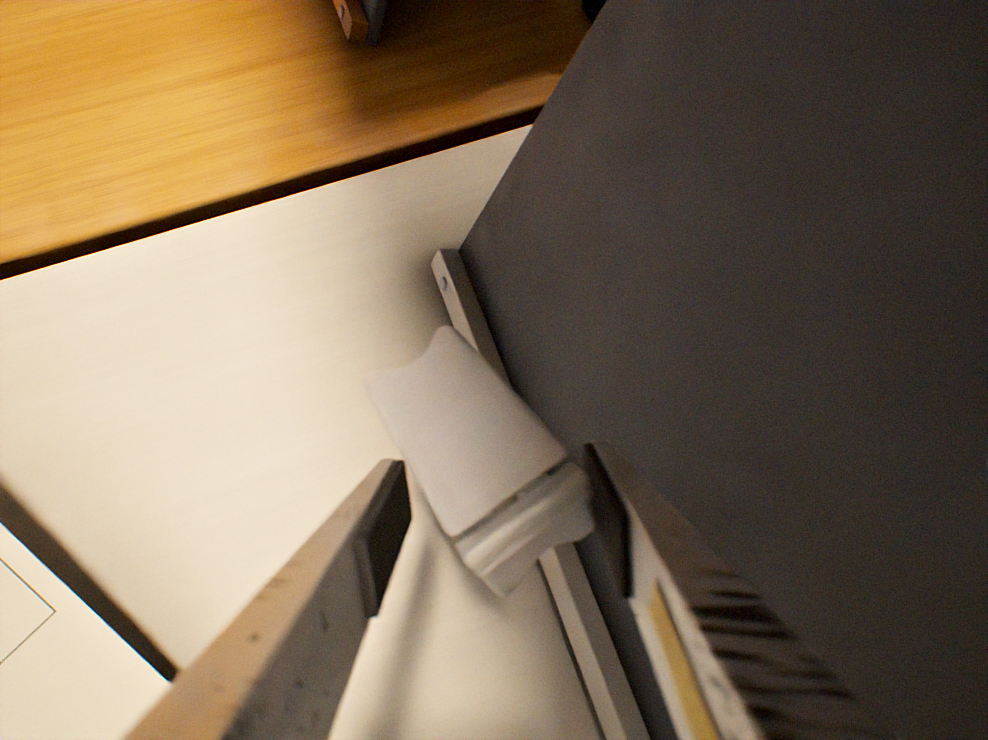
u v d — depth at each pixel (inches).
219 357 8.57
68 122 10.18
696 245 4.75
